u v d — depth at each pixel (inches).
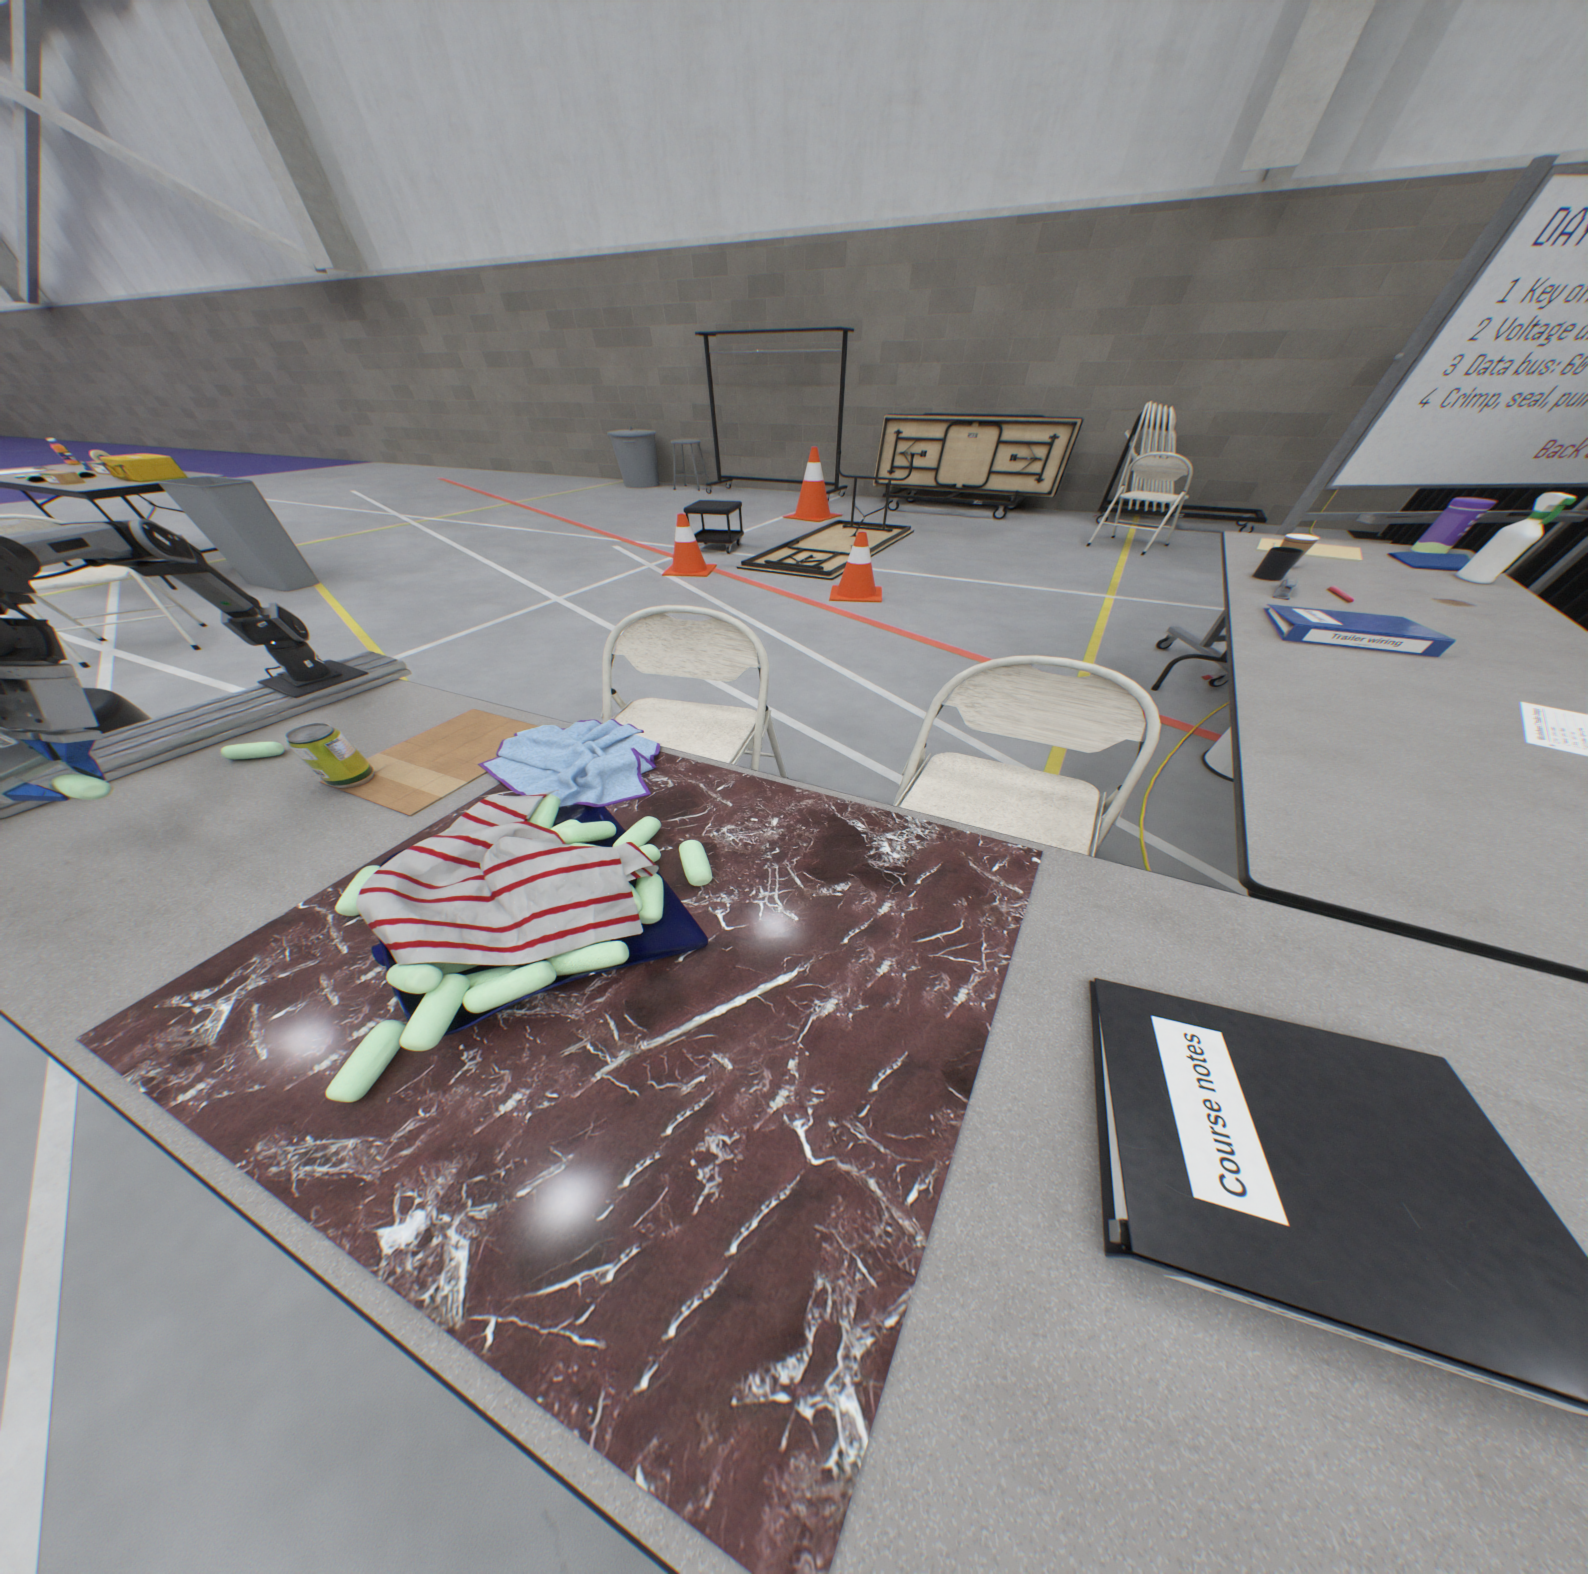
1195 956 24.17
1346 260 155.52
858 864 28.65
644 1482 12.71
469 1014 21.50
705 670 57.81
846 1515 12.39
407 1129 18.69
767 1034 21.31
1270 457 191.14
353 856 29.46
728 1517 12.32
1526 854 29.14
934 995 22.61
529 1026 21.62
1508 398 72.76
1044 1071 20.23
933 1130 18.58
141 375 397.07
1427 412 73.84
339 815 32.22
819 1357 14.31
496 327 267.26
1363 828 30.86
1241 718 40.68
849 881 27.70
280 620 38.47
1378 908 26.27
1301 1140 17.34
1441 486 81.21
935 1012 22.01
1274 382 177.97
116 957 24.41
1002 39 154.02
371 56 214.26
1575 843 29.80
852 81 170.52
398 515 225.71
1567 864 28.54
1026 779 51.79
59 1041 21.33
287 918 25.99
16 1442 29.64
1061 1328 14.80
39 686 22.43
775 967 23.71
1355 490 188.62
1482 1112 18.30
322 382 335.09
